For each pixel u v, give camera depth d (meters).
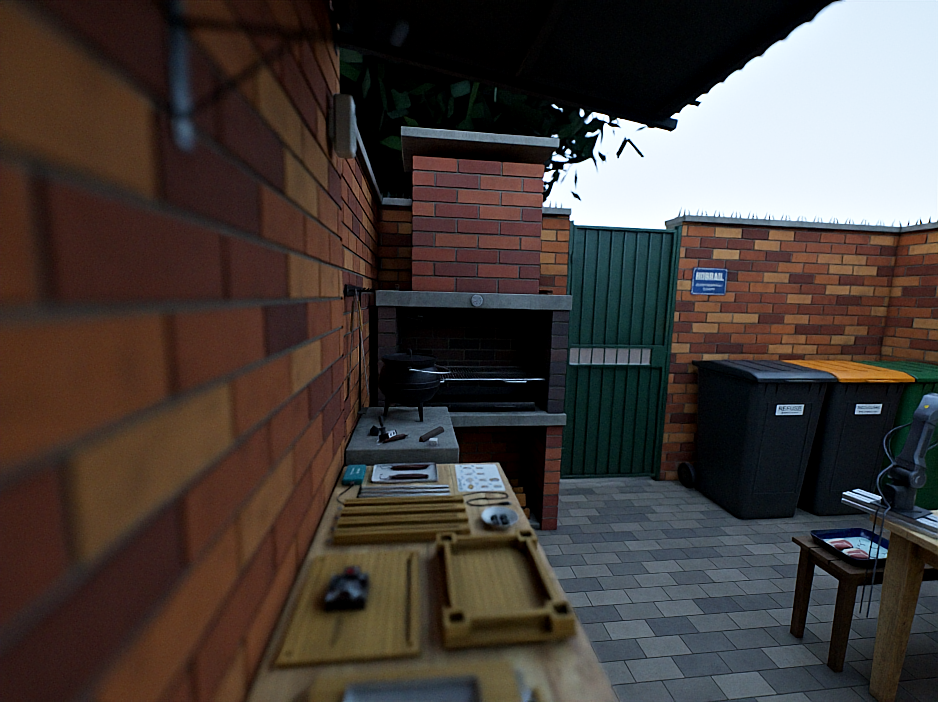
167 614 0.463
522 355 3.152
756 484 2.908
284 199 0.882
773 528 2.860
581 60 1.358
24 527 0.291
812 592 2.234
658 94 1.467
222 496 0.593
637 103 1.579
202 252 0.532
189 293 0.502
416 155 2.597
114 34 0.374
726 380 3.016
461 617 0.806
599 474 3.507
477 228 2.453
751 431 2.834
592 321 3.324
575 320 3.305
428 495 1.365
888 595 1.589
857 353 3.643
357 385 1.993
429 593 0.936
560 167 4.648
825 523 2.944
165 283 0.454
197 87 0.516
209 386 0.566
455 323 3.054
